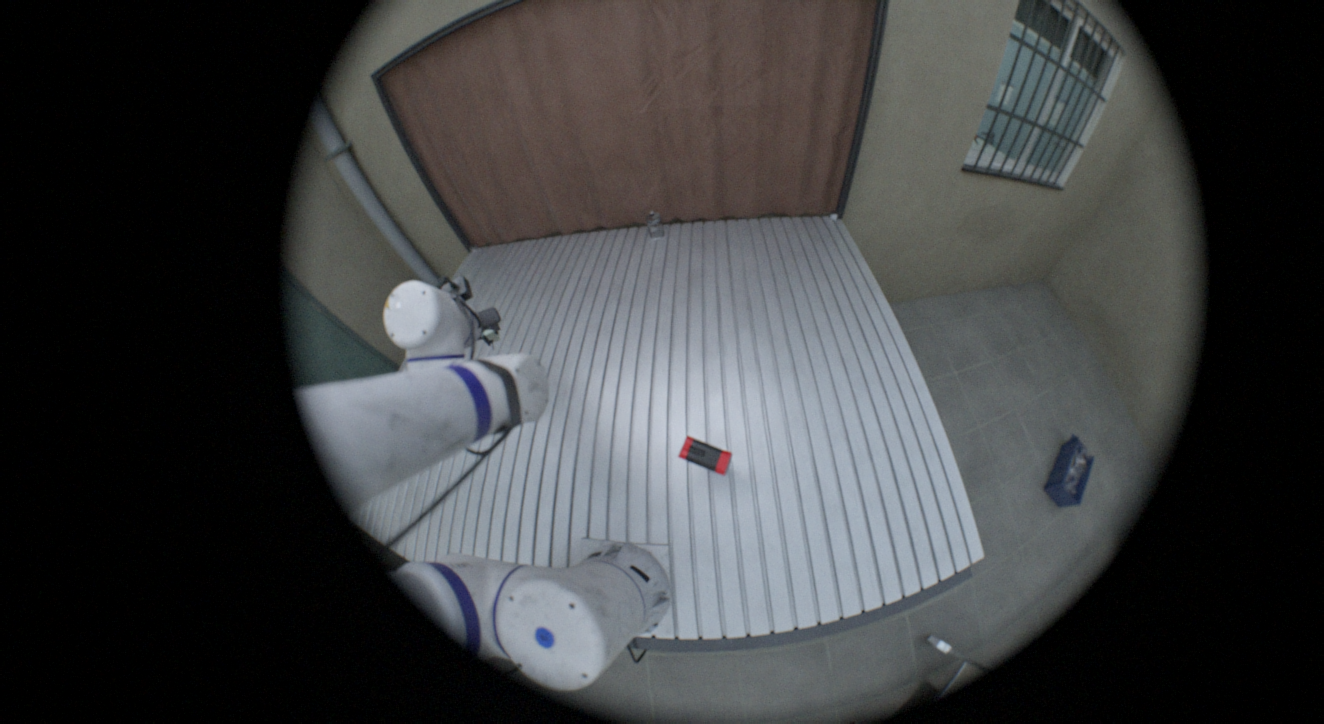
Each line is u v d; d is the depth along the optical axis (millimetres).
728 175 1049
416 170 681
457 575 136
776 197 1155
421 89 514
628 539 420
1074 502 665
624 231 1120
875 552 391
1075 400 1198
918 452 536
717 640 276
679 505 476
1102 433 959
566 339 753
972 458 1116
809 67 751
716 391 668
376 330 870
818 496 499
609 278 932
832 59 744
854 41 690
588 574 238
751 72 759
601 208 1062
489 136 733
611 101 772
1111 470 756
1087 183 1172
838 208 1151
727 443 588
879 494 488
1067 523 672
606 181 984
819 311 844
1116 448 839
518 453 504
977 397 1368
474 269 961
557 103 737
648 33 639
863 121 867
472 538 326
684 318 822
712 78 762
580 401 625
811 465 540
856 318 838
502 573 189
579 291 887
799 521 454
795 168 1033
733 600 338
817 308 852
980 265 1738
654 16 601
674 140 904
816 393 675
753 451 566
